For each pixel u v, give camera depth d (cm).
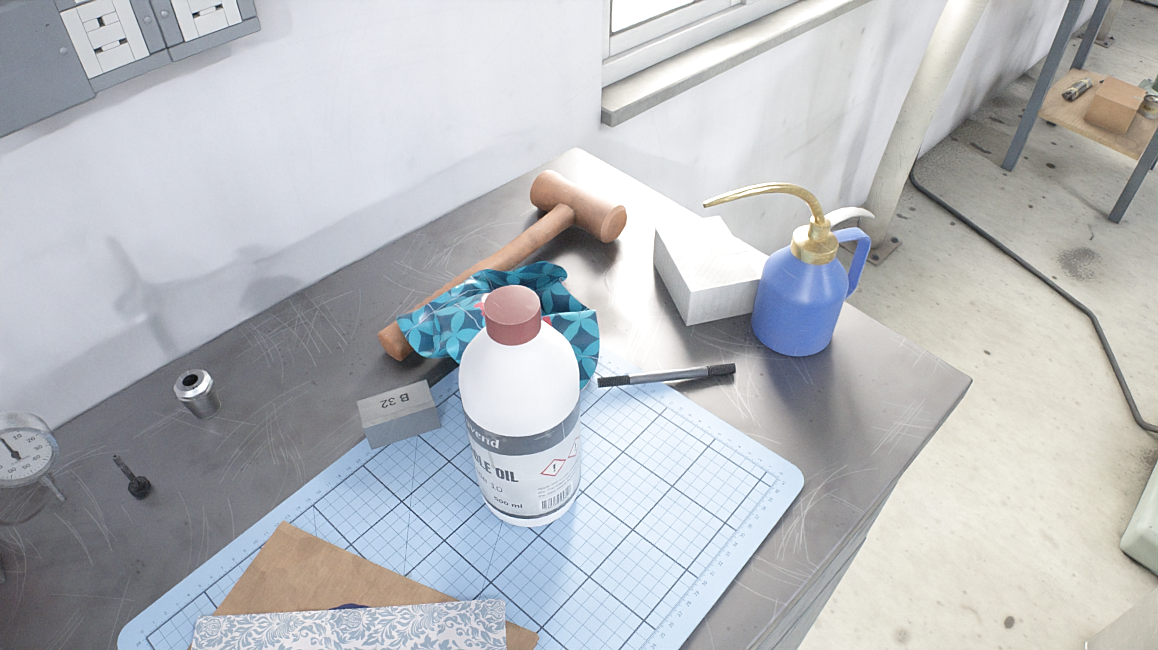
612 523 54.1
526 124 104.8
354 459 58.2
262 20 69.8
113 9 55.3
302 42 74.2
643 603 49.7
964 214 226.7
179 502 55.5
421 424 59.1
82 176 65.0
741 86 140.8
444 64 88.9
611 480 56.8
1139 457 159.6
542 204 79.7
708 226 72.7
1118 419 167.7
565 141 112.8
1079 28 342.0
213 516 54.7
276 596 49.7
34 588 49.8
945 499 153.6
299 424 61.1
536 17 95.2
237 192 78.1
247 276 84.7
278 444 59.6
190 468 57.8
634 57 120.6
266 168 79.1
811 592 69.9
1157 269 208.1
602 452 58.7
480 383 43.6
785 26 138.0
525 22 94.3
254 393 63.5
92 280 70.9
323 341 68.0
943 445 163.7
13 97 53.1
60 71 54.8
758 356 66.4
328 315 70.4
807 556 52.4
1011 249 214.3
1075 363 181.1
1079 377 177.6
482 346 43.8
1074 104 231.2
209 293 82.1
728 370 64.2
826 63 161.4
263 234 83.3
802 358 66.2
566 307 65.9
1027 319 192.8
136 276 74.3
